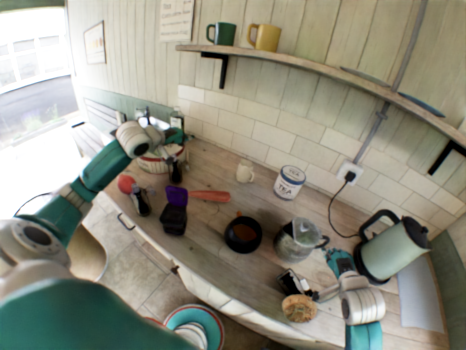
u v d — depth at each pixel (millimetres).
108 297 71
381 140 461
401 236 293
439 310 213
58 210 161
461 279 205
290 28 438
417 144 381
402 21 233
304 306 266
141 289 902
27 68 2600
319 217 573
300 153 666
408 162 426
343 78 311
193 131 933
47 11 1285
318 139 594
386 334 219
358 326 140
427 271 351
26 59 2431
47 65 3165
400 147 426
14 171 1361
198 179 657
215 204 566
